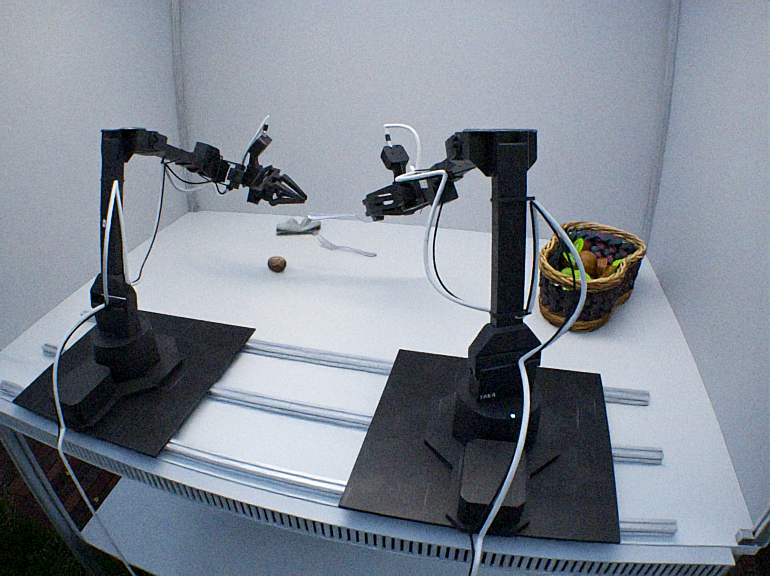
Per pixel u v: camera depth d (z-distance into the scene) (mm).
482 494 602
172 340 973
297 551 1275
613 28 1169
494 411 696
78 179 1177
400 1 1273
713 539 581
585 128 1330
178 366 911
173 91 1518
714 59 879
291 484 704
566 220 1474
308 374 945
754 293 715
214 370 907
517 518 601
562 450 734
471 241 1492
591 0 1147
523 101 1338
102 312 840
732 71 796
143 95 1373
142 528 1290
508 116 1370
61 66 1018
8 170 931
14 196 964
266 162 1608
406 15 1291
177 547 1249
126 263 797
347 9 1315
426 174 779
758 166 710
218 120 1571
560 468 702
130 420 777
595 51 1216
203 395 850
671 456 735
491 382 699
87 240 1254
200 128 1598
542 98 1320
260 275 1299
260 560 1241
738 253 790
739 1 754
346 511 677
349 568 1233
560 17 1194
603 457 715
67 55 1027
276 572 1210
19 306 1025
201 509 1380
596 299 1003
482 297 1201
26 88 930
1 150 900
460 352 1008
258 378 932
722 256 865
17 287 1013
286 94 1482
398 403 837
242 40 1420
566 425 781
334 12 1326
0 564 1295
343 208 1627
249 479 719
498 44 1276
